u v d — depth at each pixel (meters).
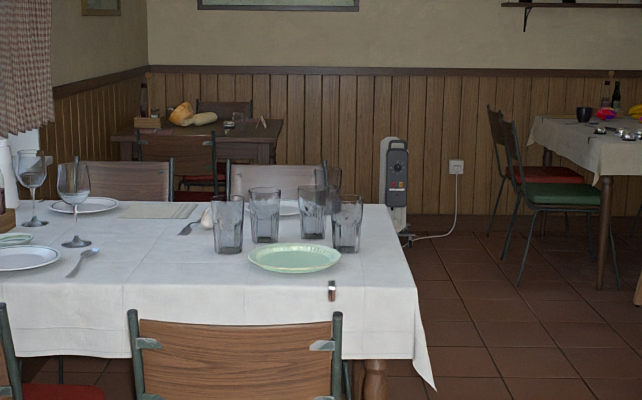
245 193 2.817
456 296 4.008
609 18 5.005
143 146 3.603
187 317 1.714
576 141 4.262
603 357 3.283
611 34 5.025
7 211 2.123
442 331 3.546
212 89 5.108
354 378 2.523
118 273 1.775
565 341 3.446
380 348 1.721
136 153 4.030
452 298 3.978
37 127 2.881
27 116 2.807
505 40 5.036
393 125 5.148
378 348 1.721
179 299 1.708
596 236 5.190
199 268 1.818
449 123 5.144
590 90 5.096
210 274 1.775
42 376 3.050
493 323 3.646
